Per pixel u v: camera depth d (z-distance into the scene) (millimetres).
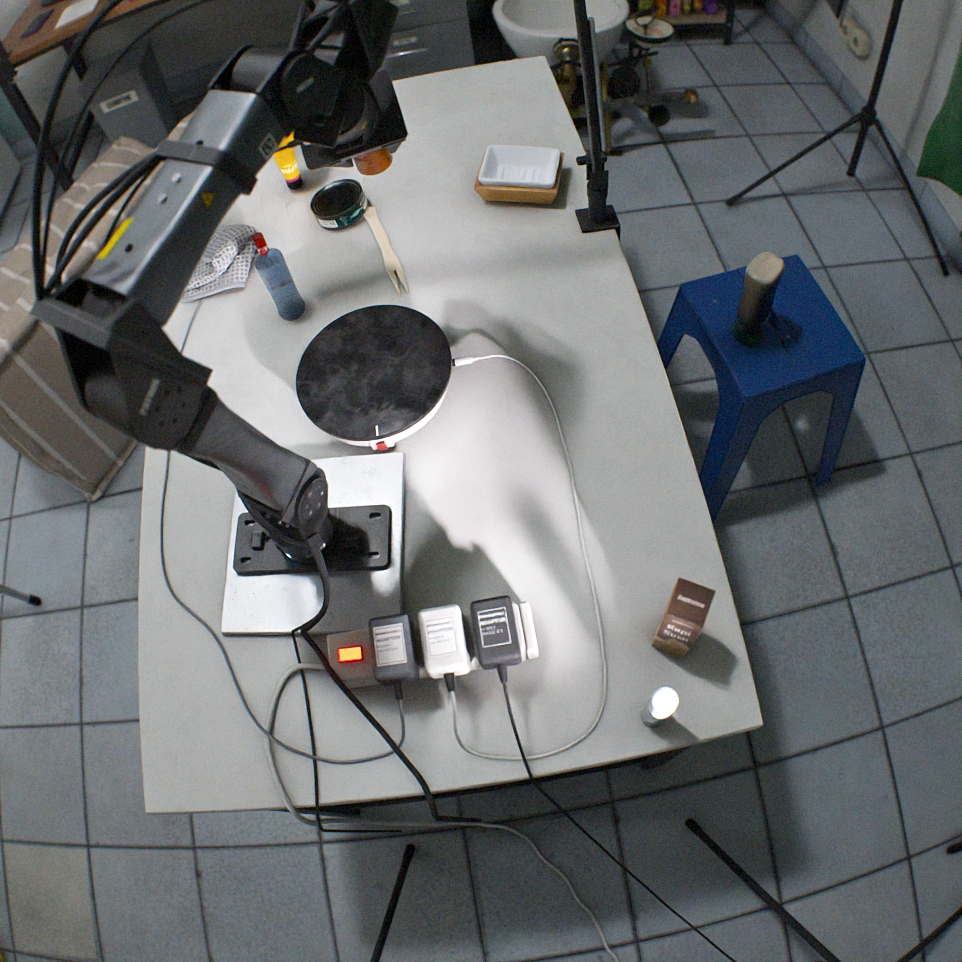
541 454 881
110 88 2137
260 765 747
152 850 1378
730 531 1589
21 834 1397
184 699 787
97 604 1655
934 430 1640
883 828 1258
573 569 815
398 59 2118
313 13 516
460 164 1126
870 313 1811
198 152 450
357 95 549
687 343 1816
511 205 1071
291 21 2465
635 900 1268
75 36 1747
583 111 1911
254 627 808
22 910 1306
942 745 1313
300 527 741
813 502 1596
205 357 1003
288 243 1086
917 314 1798
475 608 727
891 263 1884
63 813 1421
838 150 2114
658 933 1231
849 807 1291
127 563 1698
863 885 1211
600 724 737
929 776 1289
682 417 1725
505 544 836
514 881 1311
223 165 451
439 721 755
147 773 749
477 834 1361
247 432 604
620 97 2121
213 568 857
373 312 952
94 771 1466
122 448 1801
